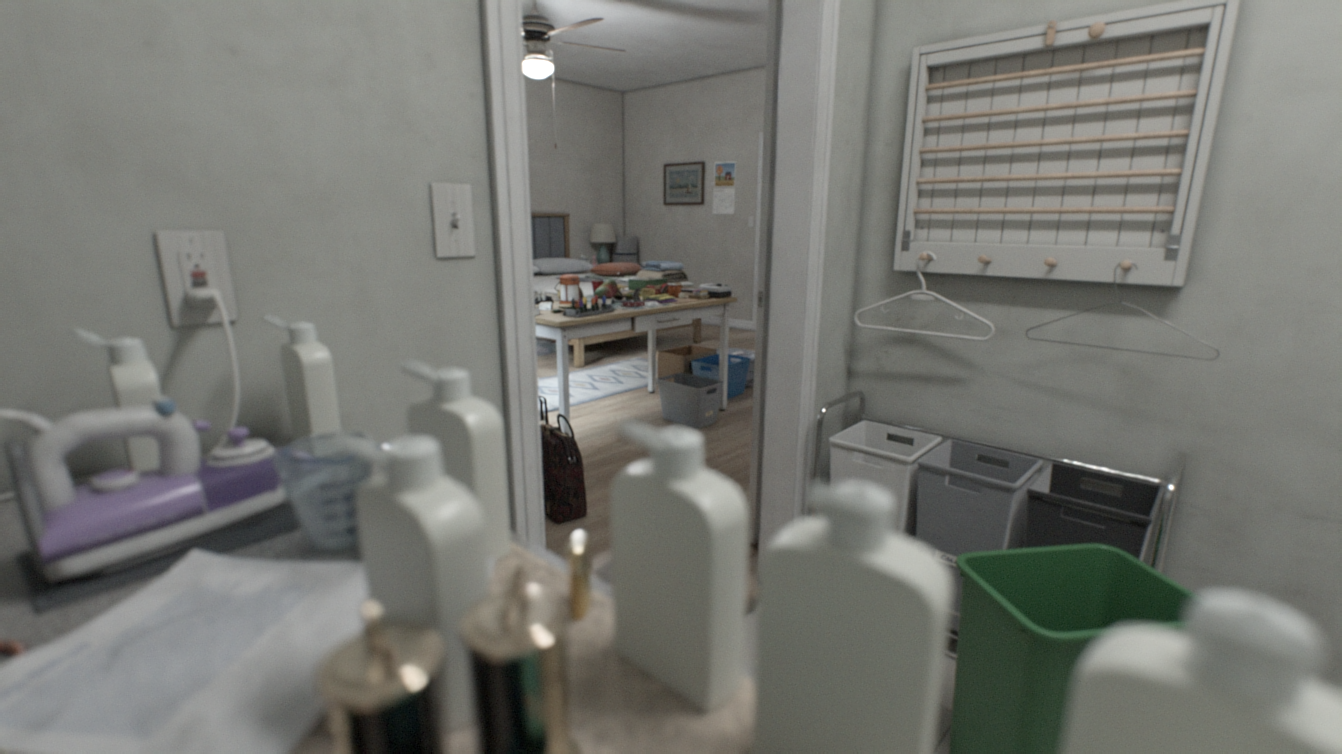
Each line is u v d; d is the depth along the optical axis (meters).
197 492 0.573
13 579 0.531
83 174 0.700
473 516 0.358
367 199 0.923
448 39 0.971
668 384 3.863
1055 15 1.606
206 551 0.570
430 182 0.988
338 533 0.567
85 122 0.694
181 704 0.389
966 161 1.796
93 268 0.719
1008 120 1.709
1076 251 1.622
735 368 4.413
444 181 1.004
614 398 4.439
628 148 7.998
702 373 4.389
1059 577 1.434
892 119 1.921
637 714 0.384
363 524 0.387
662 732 0.371
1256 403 1.479
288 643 0.446
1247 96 1.400
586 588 0.475
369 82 0.899
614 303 3.600
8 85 0.648
